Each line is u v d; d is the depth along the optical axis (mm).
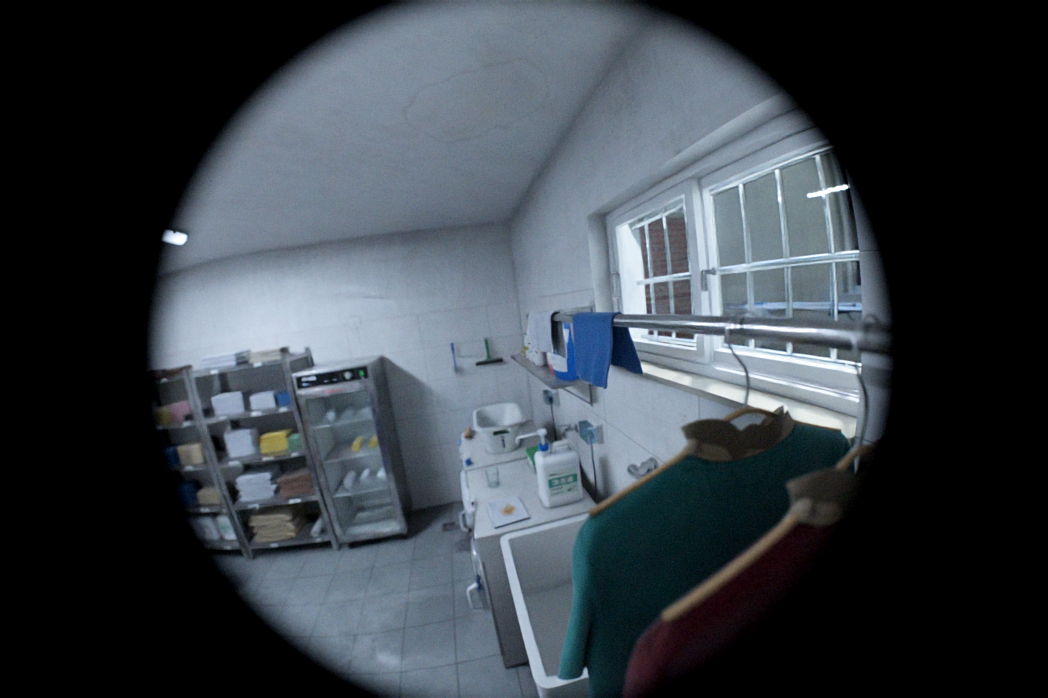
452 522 2722
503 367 2974
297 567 2245
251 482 2329
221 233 1805
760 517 351
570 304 1670
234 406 2250
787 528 203
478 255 2813
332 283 2598
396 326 2743
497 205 2317
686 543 329
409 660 1494
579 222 1410
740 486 337
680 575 334
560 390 2082
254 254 2436
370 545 2497
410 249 2694
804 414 568
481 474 1823
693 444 331
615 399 1333
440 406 2890
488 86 980
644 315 510
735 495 337
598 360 667
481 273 2836
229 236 1901
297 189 1488
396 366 2782
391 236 2650
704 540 335
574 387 1808
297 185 1445
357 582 2095
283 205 1642
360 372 2274
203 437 2132
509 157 1554
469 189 1924
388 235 2644
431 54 791
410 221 2405
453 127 1207
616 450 1396
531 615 1184
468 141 1338
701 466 326
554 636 1079
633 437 1230
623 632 337
